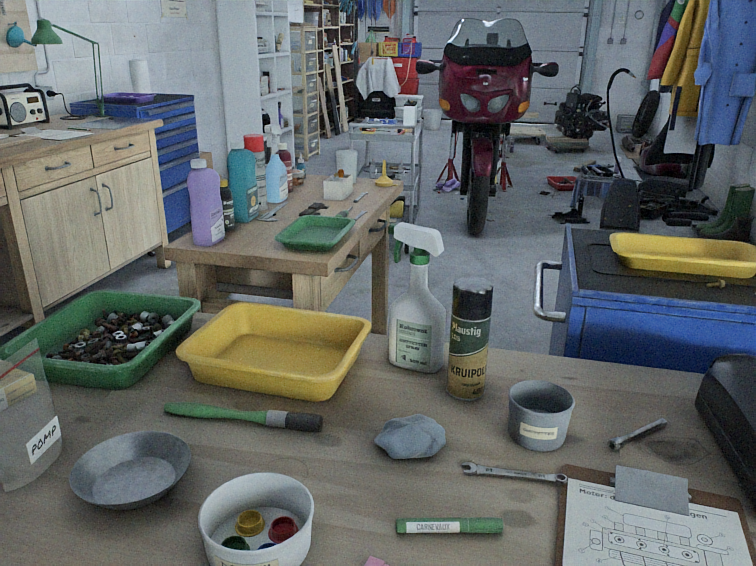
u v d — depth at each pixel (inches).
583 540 30.11
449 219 195.88
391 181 96.16
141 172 140.51
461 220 195.02
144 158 141.49
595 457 36.17
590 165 259.30
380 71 360.43
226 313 48.16
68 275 121.13
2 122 126.98
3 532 30.39
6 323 109.80
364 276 150.97
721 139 173.01
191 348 43.70
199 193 67.01
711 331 45.46
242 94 222.22
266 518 31.22
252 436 37.65
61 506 32.06
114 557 29.05
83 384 42.34
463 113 167.24
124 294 51.67
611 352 47.87
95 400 41.03
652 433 38.37
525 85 165.45
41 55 141.51
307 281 67.21
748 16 160.87
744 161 189.94
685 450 36.86
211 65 214.71
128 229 138.01
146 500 30.72
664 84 192.09
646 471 33.58
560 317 50.32
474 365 40.48
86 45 155.07
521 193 227.16
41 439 34.08
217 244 70.03
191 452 36.19
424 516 31.69
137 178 139.30
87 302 51.23
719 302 45.81
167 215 162.44
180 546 29.70
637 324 46.58
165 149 156.27
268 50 229.54
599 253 55.40
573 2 357.09
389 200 90.88
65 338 48.46
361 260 87.49
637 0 351.05
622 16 355.60
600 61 366.79
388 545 29.90
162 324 50.25
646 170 257.43
